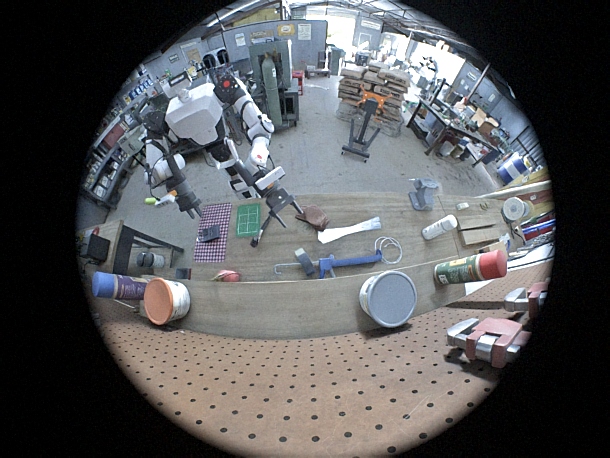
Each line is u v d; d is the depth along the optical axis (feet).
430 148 7.202
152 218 5.338
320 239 2.183
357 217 2.350
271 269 1.998
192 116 1.383
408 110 10.354
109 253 1.765
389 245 2.192
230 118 5.989
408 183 6.580
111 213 5.300
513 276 0.772
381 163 6.968
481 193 6.997
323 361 0.572
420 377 0.307
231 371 0.439
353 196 2.498
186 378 0.300
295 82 6.327
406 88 5.344
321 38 9.200
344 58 14.407
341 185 6.268
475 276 0.711
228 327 0.943
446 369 0.286
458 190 6.786
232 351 0.636
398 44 15.069
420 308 1.042
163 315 0.696
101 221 4.664
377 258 1.948
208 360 0.485
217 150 2.358
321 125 8.021
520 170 5.625
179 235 5.112
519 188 2.632
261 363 0.547
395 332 0.769
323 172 6.505
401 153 7.461
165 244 3.921
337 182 6.320
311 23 7.424
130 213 5.380
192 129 1.573
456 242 2.255
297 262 2.052
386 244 2.197
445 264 1.057
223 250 2.054
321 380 0.420
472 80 8.831
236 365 0.497
